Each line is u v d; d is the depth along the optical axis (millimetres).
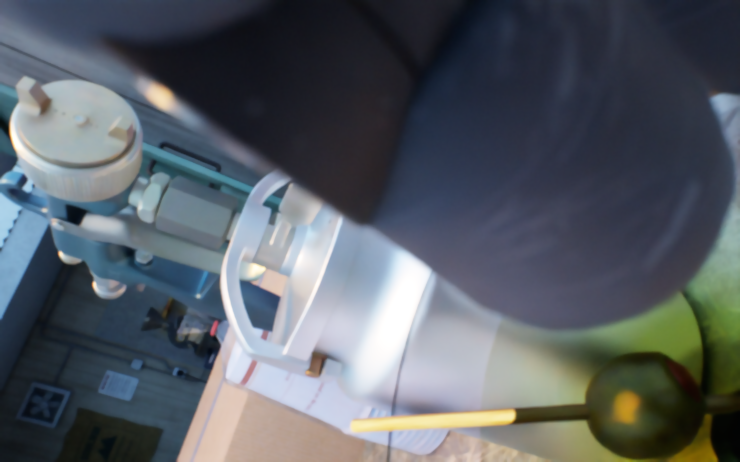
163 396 4642
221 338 4145
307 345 162
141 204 170
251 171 2072
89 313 4533
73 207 192
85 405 4434
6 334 3817
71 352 4450
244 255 179
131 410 4544
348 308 159
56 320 4444
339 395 311
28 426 4282
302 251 180
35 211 199
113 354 4554
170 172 1510
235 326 165
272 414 781
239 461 754
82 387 4444
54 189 151
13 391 4278
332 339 164
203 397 1513
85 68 1918
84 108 152
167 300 4751
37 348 4372
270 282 1051
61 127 146
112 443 4454
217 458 805
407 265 159
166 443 4601
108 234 194
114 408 4503
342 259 154
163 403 4634
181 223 172
